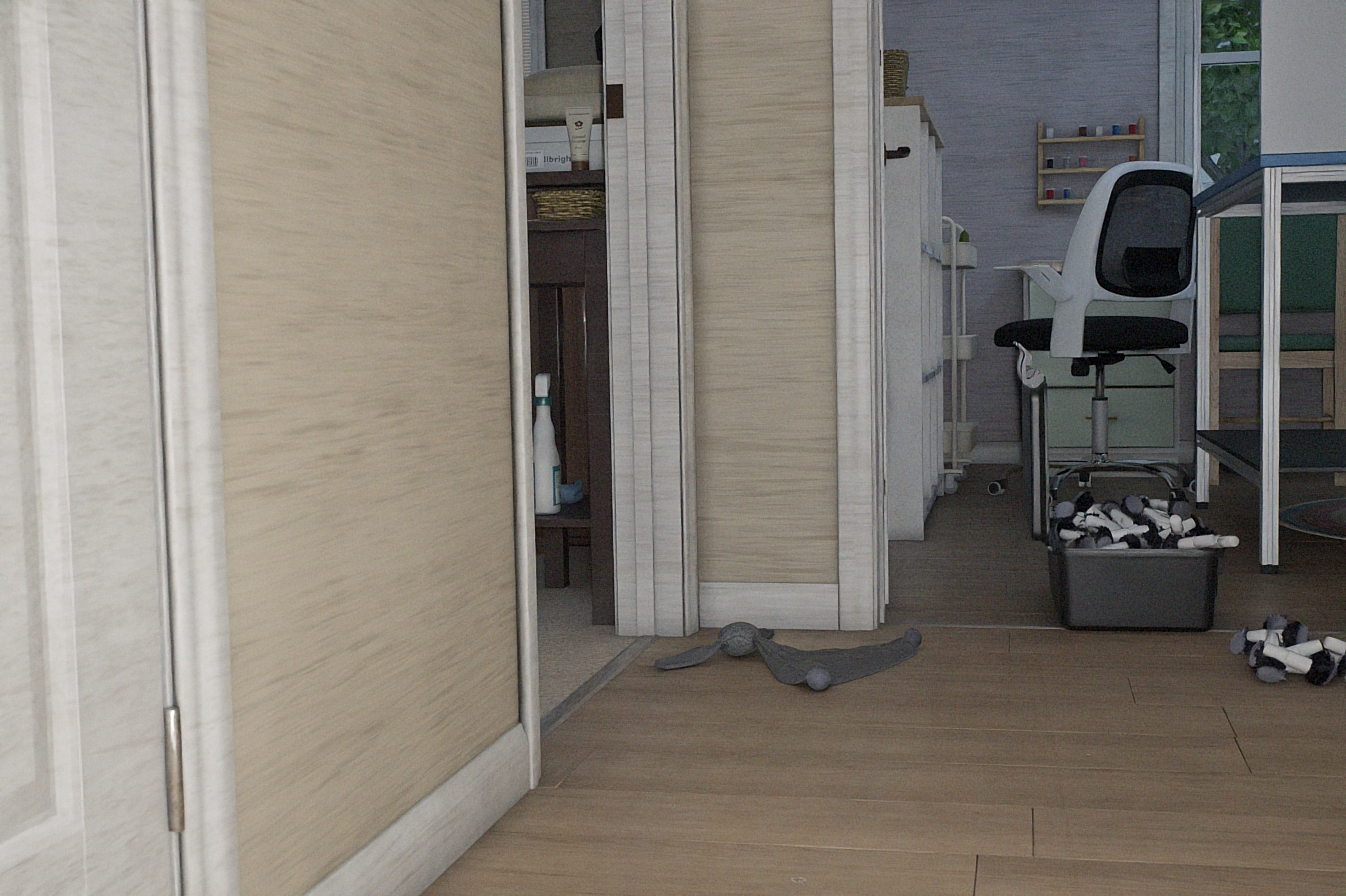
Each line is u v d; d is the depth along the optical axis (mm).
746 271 3033
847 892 1643
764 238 3021
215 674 1237
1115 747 2174
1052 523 3432
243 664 1314
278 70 1379
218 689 1241
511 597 1998
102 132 1119
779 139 3002
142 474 1168
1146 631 2965
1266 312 3543
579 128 3636
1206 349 4765
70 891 1079
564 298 3662
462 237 1829
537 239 3103
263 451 1350
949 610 3214
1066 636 2932
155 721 1185
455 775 1791
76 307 1088
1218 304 5425
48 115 1059
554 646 2930
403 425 1653
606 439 3098
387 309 1613
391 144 1625
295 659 1407
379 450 1592
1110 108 6247
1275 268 3533
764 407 3045
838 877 1688
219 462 1242
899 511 4239
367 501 1562
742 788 2016
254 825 1332
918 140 4158
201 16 1218
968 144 6365
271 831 1361
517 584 2014
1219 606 3201
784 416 3039
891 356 4213
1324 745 2163
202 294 1219
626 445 2991
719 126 3023
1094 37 6240
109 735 1125
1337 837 1784
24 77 1048
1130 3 6204
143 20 1168
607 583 3119
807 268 3009
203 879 1229
